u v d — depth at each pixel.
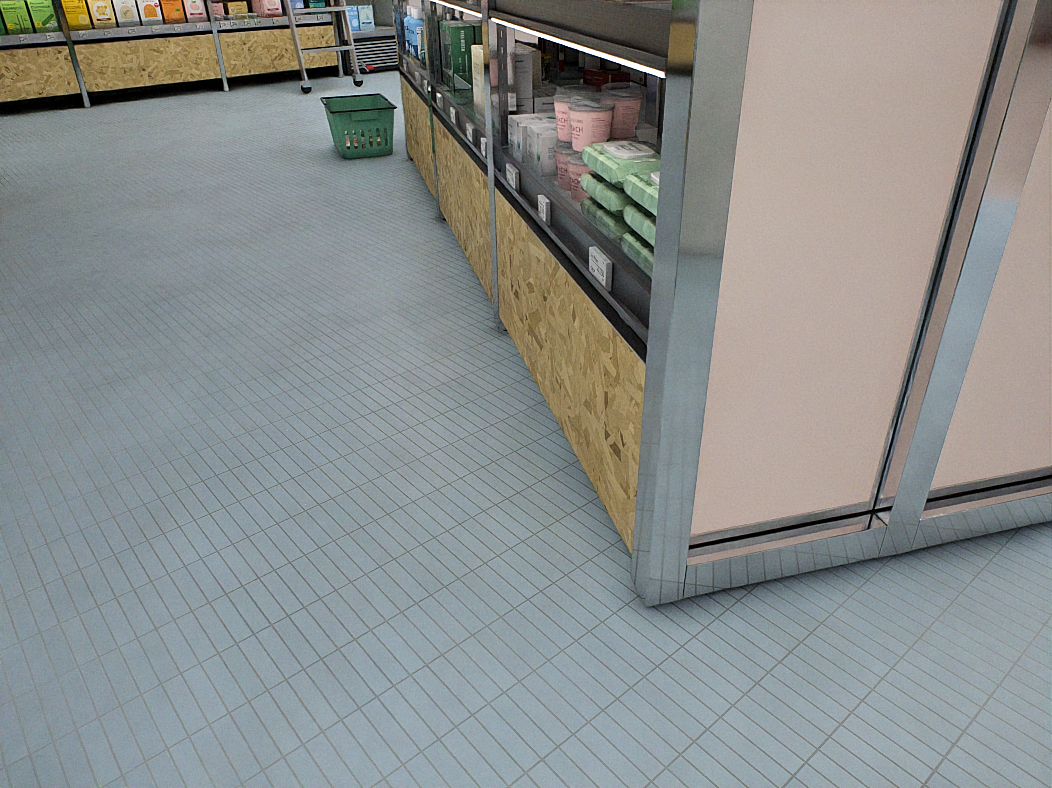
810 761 0.866
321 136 3.926
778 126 0.800
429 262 2.292
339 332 1.876
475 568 1.148
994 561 1.141
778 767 0.861
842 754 0.873
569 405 1.310
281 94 5.153
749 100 0.778
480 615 1.066
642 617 1.058
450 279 2.169
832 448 1.051
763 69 0.766
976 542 1.178
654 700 0.940
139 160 3.528
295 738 0.903
